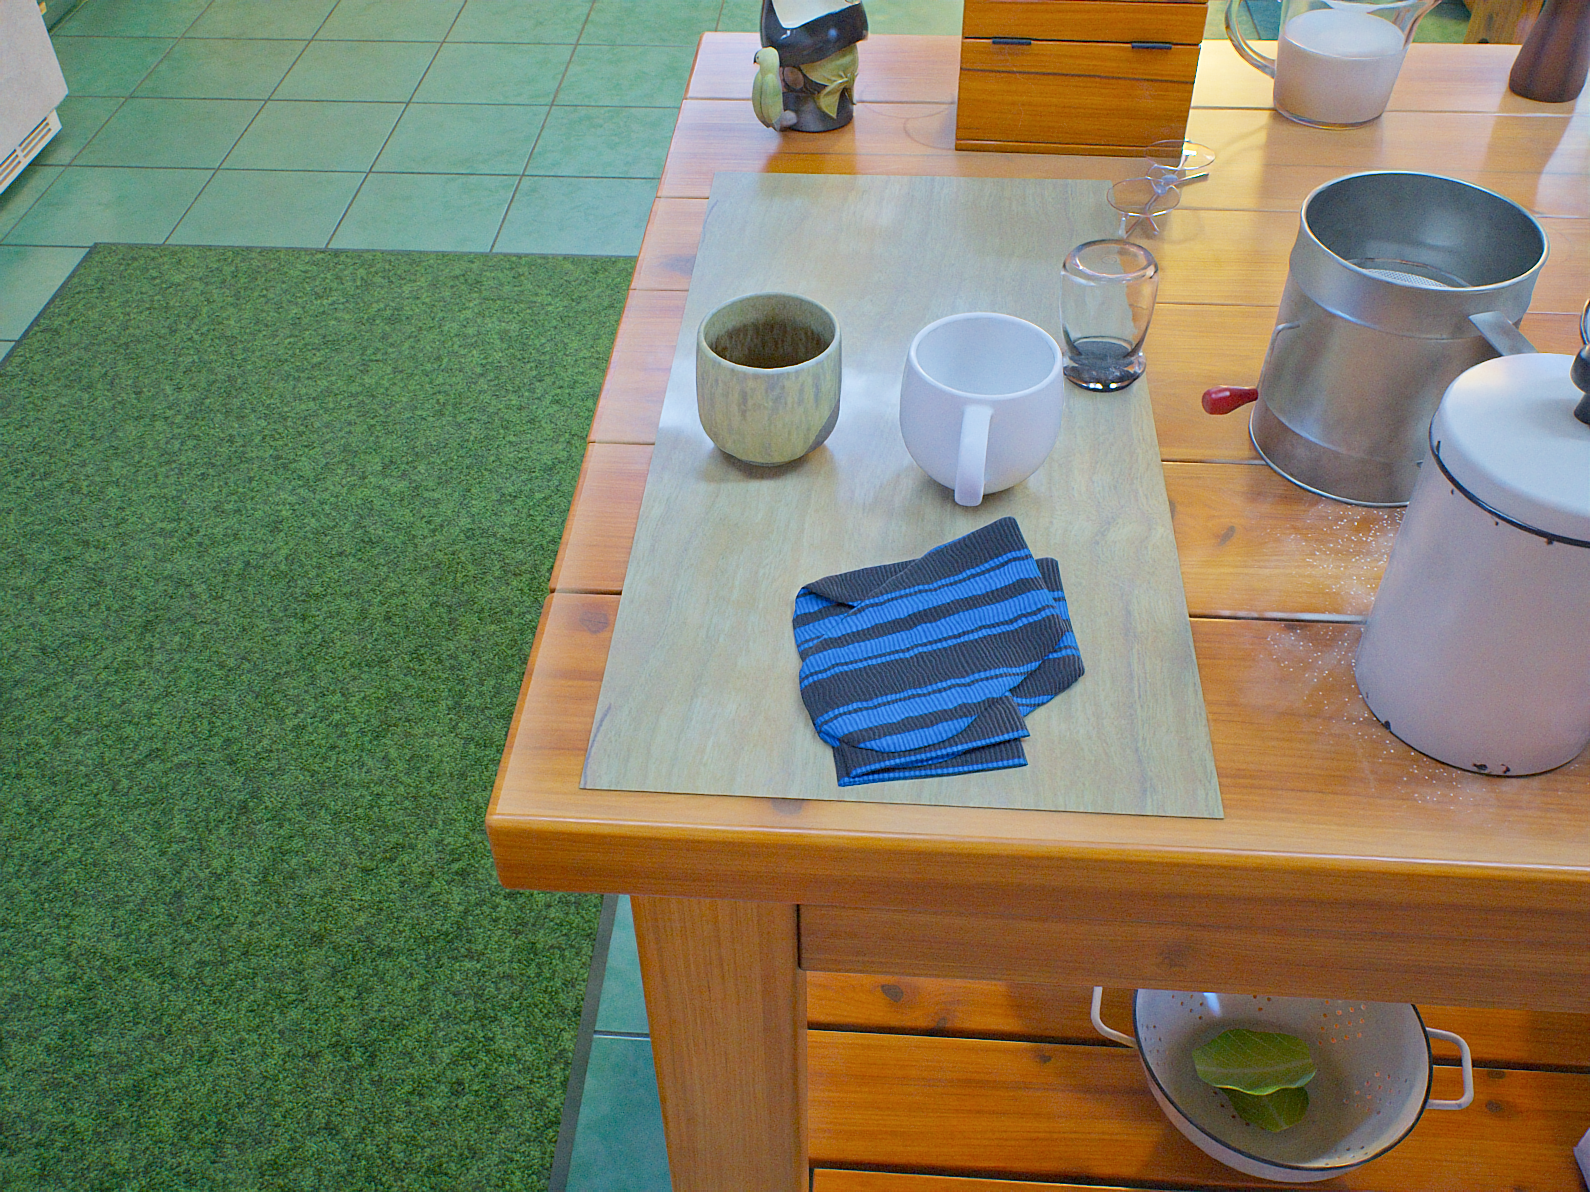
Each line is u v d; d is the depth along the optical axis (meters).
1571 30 1.161
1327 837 0.671
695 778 0.699
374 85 3.315
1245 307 0.986
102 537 2.202
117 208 2.928
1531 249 0.791
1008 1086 1.323
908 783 0.695
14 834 1.804
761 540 0.821
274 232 2.852
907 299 0.996
